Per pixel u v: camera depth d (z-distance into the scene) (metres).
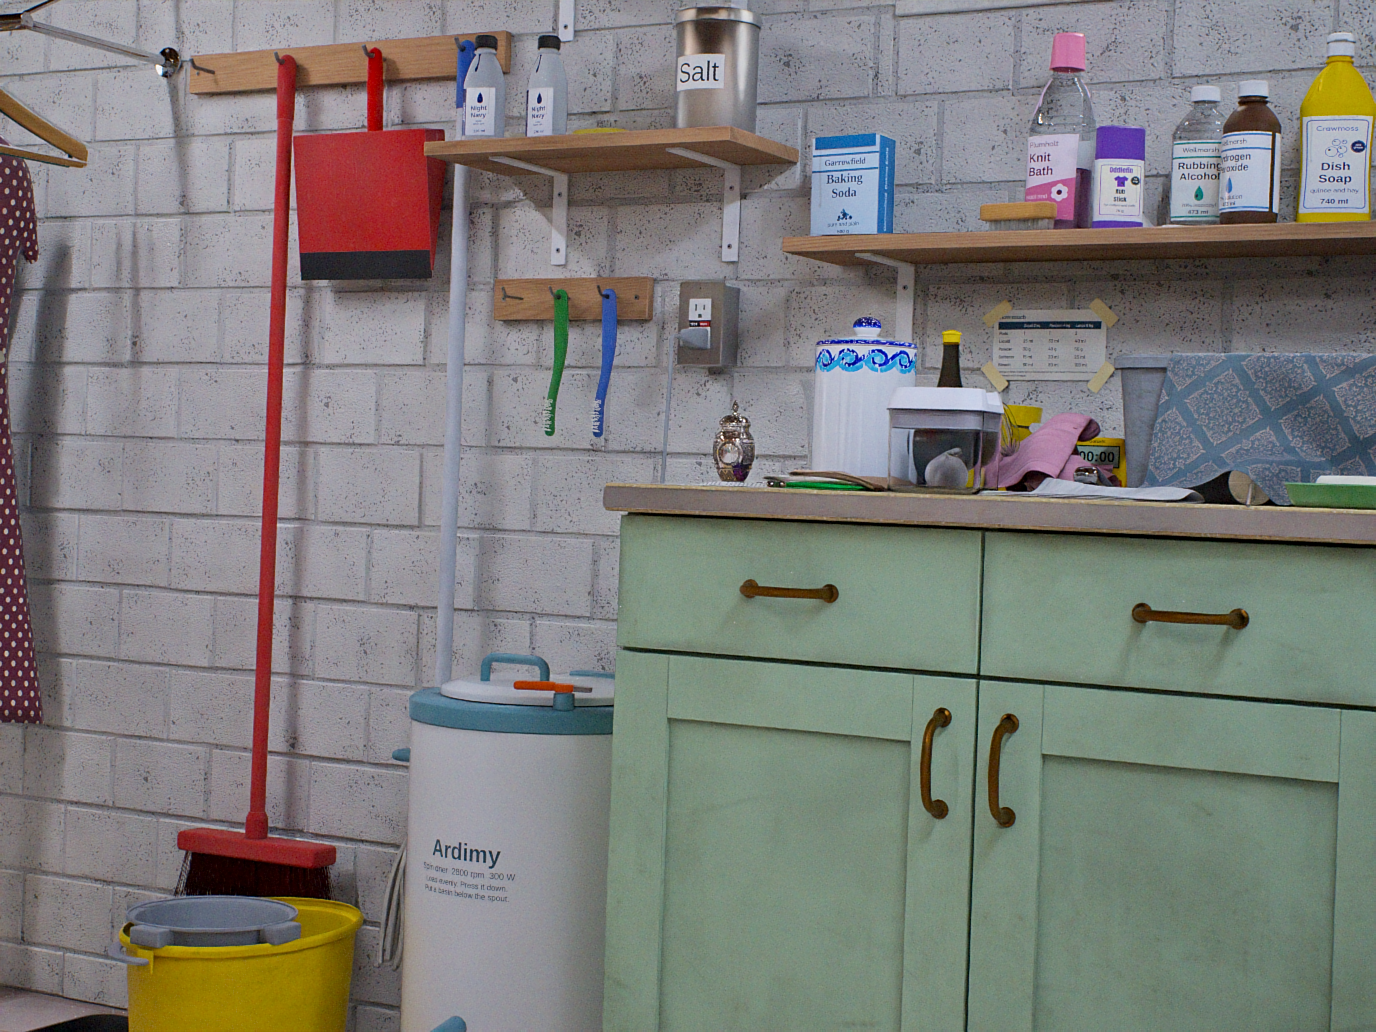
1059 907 2.220
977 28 2.835
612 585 3.095
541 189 3.160
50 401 3.625
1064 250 2.650
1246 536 2.103
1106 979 2.195
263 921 2.987
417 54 3.245
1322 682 2.087
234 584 3.430
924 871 2.283
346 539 3.323
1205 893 2.148
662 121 3.061
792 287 2.966
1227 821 2.138
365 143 3.219
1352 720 2.073
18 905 3.647
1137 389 2.385
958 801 2.266
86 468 3.583
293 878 3.284
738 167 2.990
